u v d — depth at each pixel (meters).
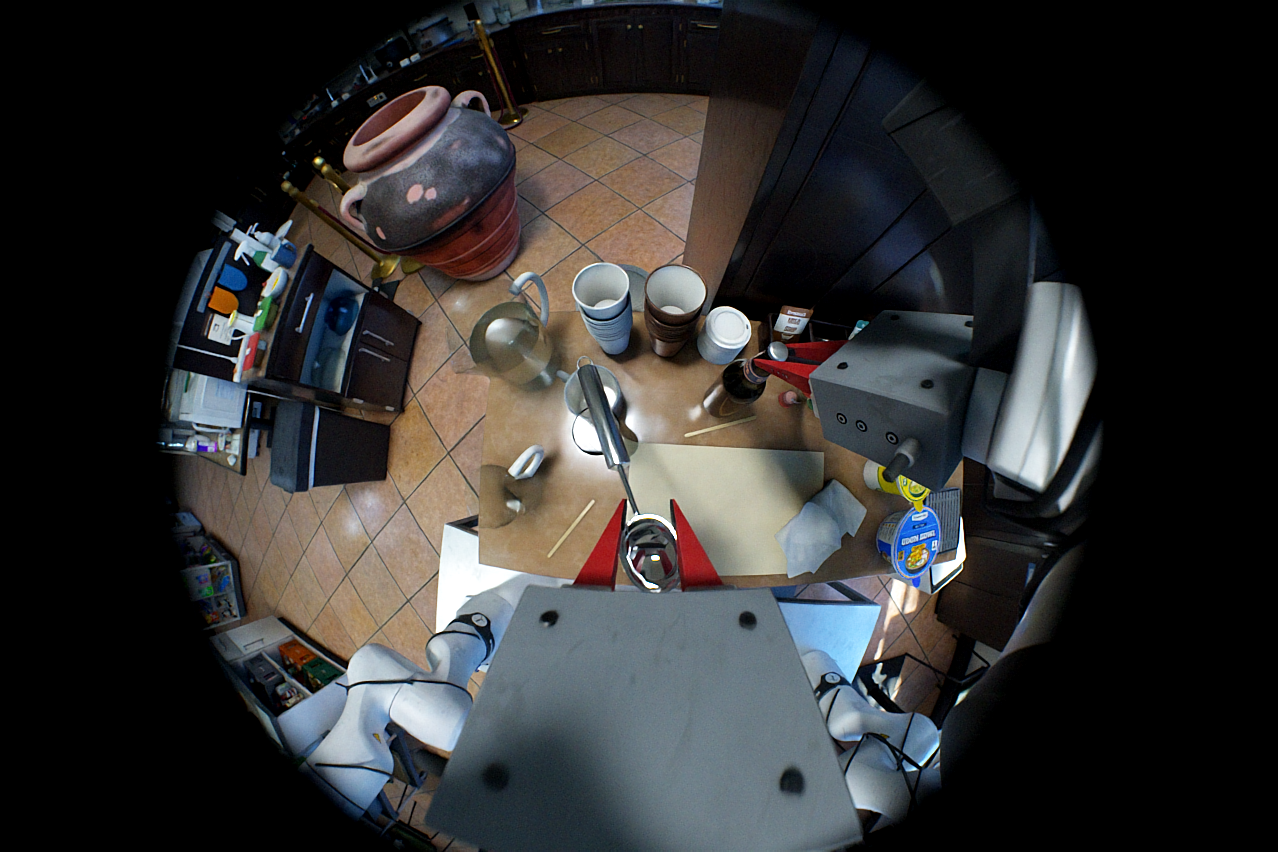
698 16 0.873
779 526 0.454
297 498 1.435
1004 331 0.060
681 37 1.070
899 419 0.109
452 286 1.497
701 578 0.131
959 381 0.084
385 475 1.384
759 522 0.457
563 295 1.442
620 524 0.183
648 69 1.388
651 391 0.492
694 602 0.096
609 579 0.133
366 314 1.043
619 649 0.079
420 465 1.394
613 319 0.360
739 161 0.279
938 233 0.203
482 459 0.496
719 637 0.081
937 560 0.424
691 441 0.480
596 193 1.514
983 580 0.830
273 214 1.632
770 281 0.403
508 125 1.681
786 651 0.072
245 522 1.464
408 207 0.729
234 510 1.493
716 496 0.465
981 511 0.937
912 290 0.323
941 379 0.092
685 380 0.491
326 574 1.365
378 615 1.320
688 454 0.474
